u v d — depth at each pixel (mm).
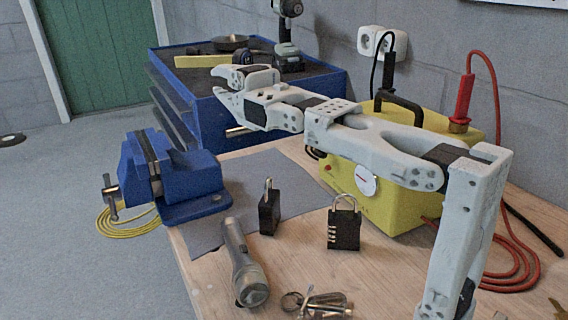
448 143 297
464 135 597
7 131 3193
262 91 390
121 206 2217
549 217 650
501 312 488
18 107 3160
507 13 675
